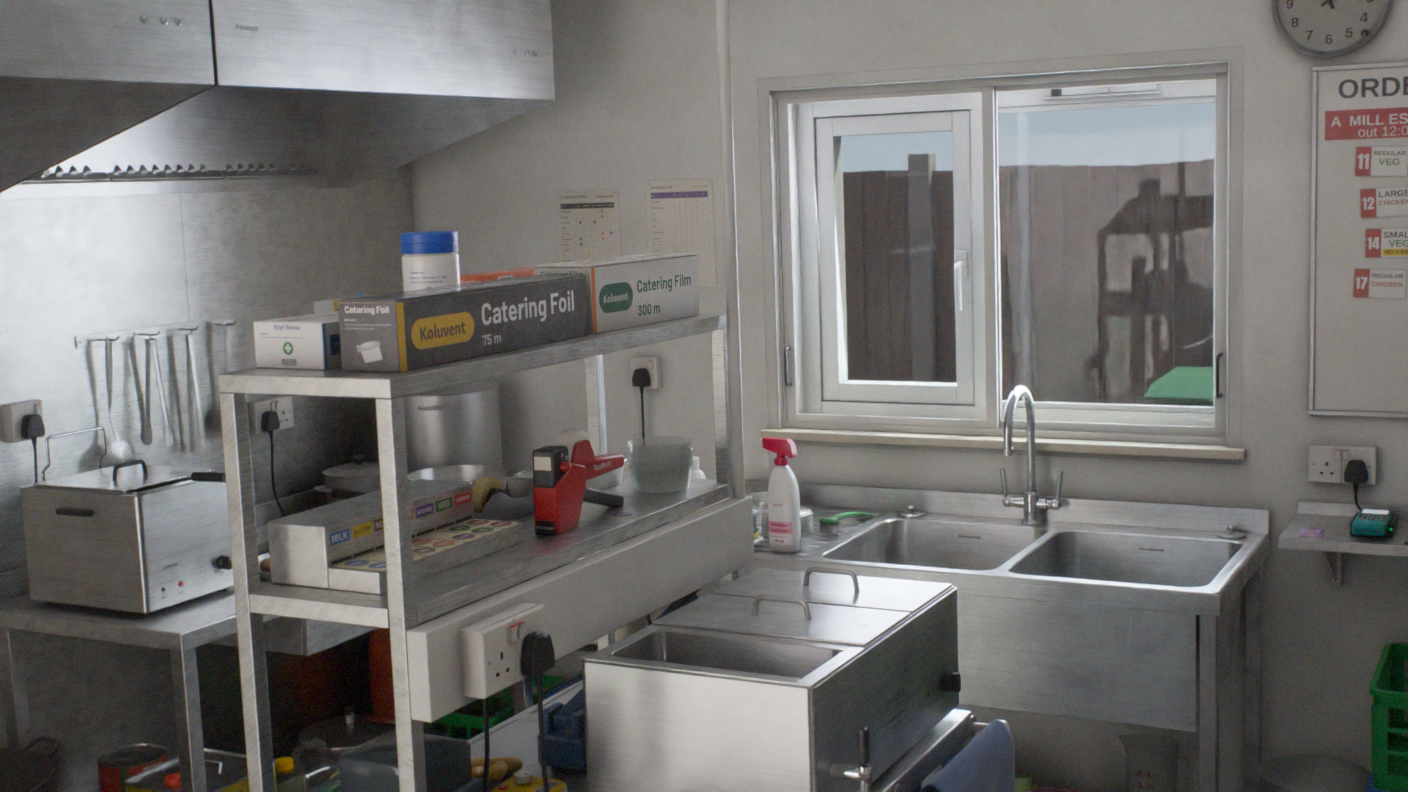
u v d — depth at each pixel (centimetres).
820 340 467.9
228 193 436.1
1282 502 397.7
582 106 472.9
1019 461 426.7
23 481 381.0
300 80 342.2
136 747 395.4
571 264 255.4
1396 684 388.0
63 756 393.4
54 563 361.8
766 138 447.8
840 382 467.9
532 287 236.4
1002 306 670.9
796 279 464.4
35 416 376.6
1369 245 380.0
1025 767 437.0
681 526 263.7
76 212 392.3
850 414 465.7
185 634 340.2
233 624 352.3
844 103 454.3
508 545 240.8
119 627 347.2
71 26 290.2
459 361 220.4
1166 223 636.5
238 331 440.8
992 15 414.7
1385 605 390.0
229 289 437.4
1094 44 404.0
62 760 393.2
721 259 458.8
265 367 220.5
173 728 424.2
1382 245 378.7
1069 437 422.6
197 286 427.2
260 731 221.4
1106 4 401.5
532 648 217.6
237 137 432.8
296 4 340.5
